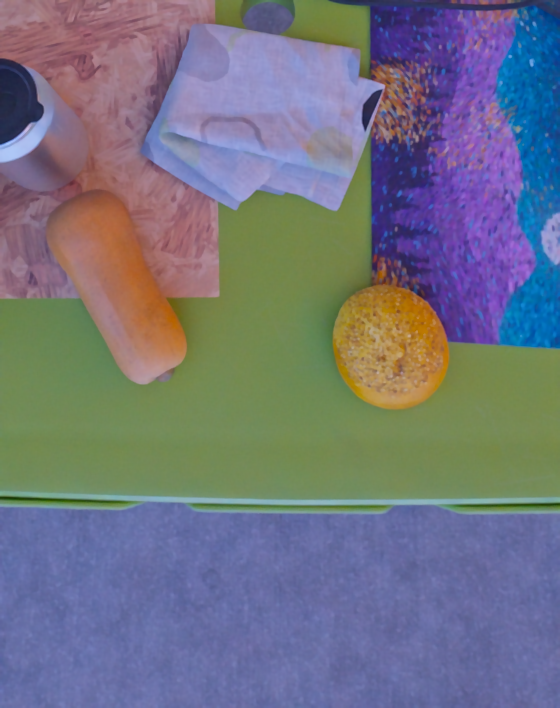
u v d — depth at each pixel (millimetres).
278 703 978
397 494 453
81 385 496
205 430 479
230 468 468
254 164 526
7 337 512
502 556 1015
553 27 551
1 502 486
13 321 516
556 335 474
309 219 521
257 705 979
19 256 532
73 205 485
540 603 989
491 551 1018
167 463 473
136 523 1078
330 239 514
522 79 539
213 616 1024
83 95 573
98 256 474
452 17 563
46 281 523
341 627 1004
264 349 492
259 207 528
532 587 997
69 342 507
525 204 507
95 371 498
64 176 523
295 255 513
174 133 532
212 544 1058
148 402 488
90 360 501
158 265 519
